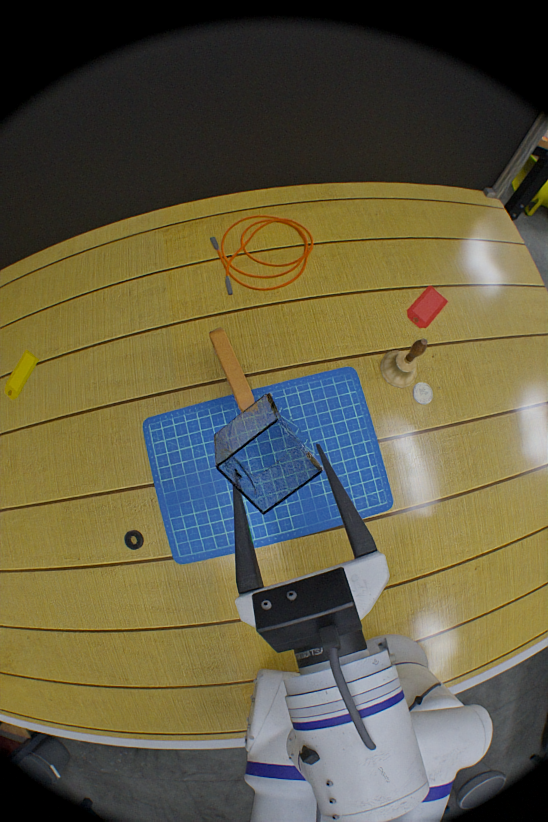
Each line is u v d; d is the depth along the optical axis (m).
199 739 0.662
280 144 0.700
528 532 0.743
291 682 0.267
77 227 0.805
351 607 0.227
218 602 0.717
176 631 0.706
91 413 0.768
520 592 0.721
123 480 0.749
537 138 0.565
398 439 0.770
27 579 0.710
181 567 0.727
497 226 0.869
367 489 0.752
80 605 0.707
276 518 0.742
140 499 0.745
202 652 0.700
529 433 0.777
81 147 0.545
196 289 0.812
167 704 0.676
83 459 0.754
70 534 0.730
